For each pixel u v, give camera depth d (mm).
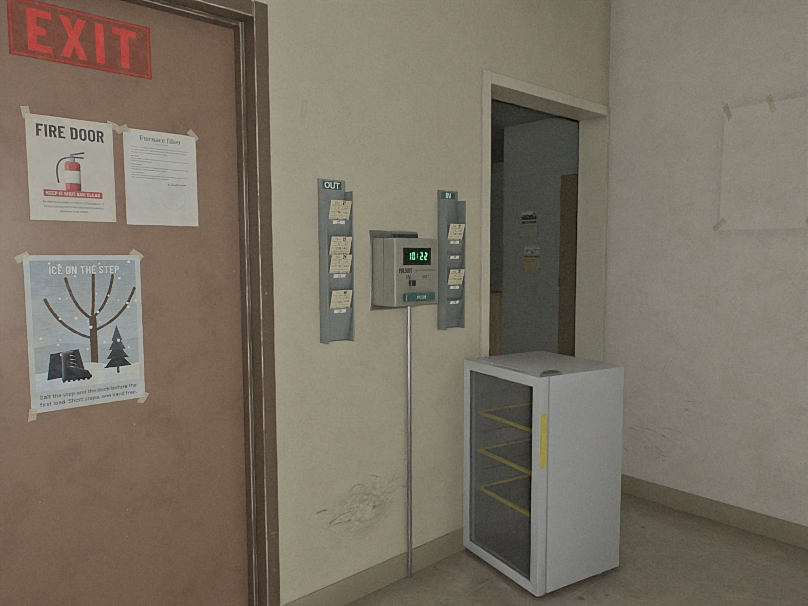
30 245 1644
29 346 1655
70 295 1714
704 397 3025
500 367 2461
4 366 1621
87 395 1759
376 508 2382
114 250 1786
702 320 3011
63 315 1705
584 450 2394
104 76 1740
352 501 2301
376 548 2394
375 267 2281
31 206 1638
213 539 2047
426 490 2560
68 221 1701
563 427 2327
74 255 1715
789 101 2679
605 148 3311
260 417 2030
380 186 2299
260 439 2039
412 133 2390
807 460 2707
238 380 2072
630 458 3340
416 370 2480
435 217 2500
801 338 2697
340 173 2175
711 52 2908
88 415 1766
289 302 2068
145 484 1886
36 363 1669
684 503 3126
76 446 1749
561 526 2359
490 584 2440
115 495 1829
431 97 2445
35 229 1650
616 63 3268
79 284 1727
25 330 1648
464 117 2578
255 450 2070
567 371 2372
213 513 2041
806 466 2712
